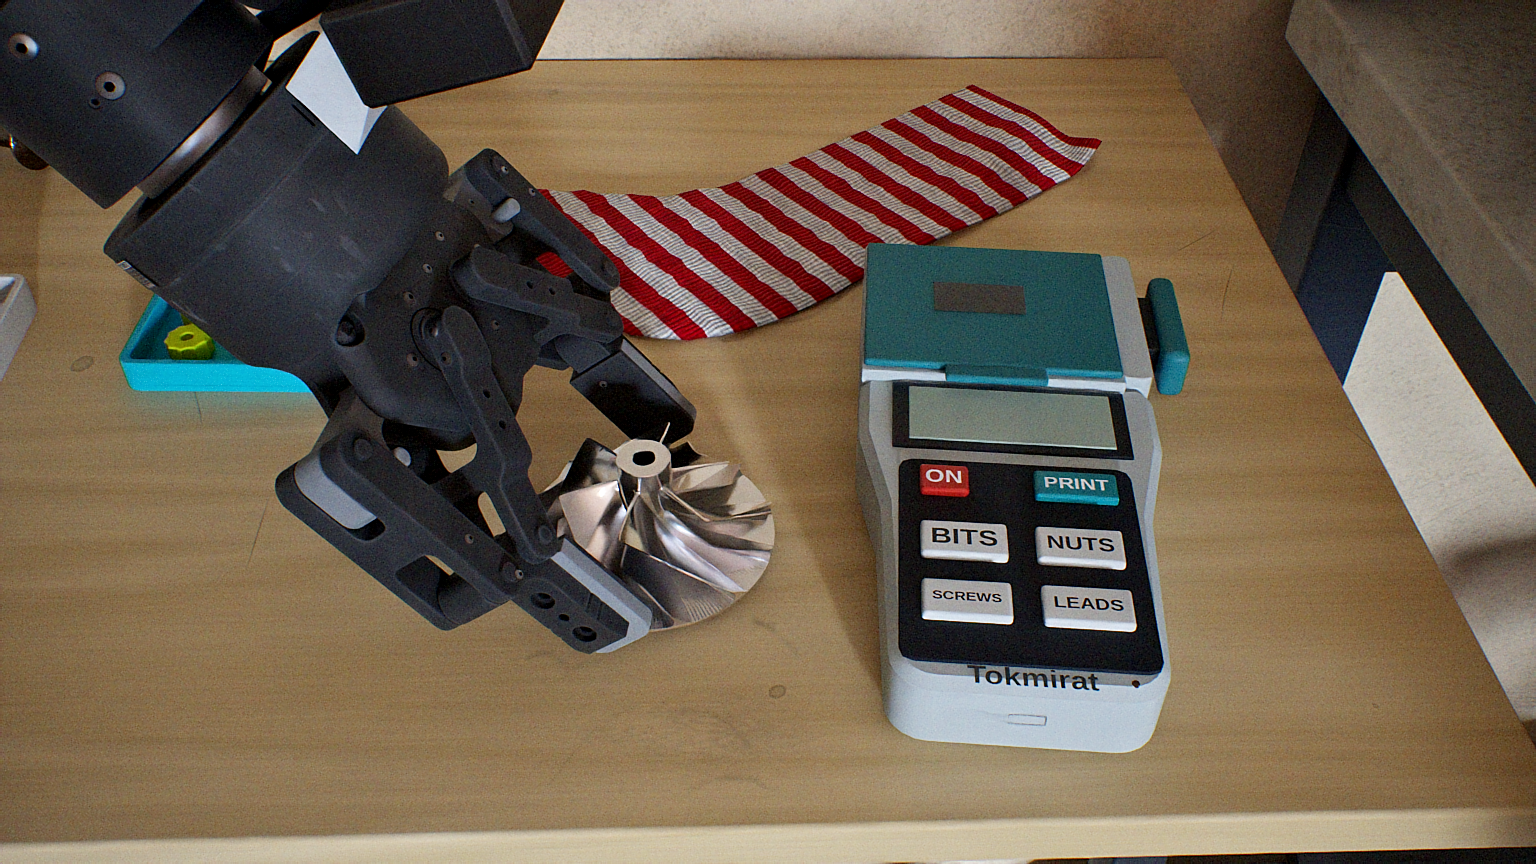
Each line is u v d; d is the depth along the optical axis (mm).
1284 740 374
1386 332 792
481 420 353
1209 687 387
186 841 347
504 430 357
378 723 374
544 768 364
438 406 352
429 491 334
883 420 427
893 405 431
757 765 366
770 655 393
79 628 397
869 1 650
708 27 655
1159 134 616
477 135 607
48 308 510
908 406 430
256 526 428
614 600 374
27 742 368
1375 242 641
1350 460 458
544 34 305
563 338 429
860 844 357
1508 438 492
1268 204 732
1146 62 667
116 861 350
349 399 341
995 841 359
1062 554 381
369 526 336
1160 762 368
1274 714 380
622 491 404
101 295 516
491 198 414
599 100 632
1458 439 850
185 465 448
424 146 349
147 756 365
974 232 555
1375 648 398
